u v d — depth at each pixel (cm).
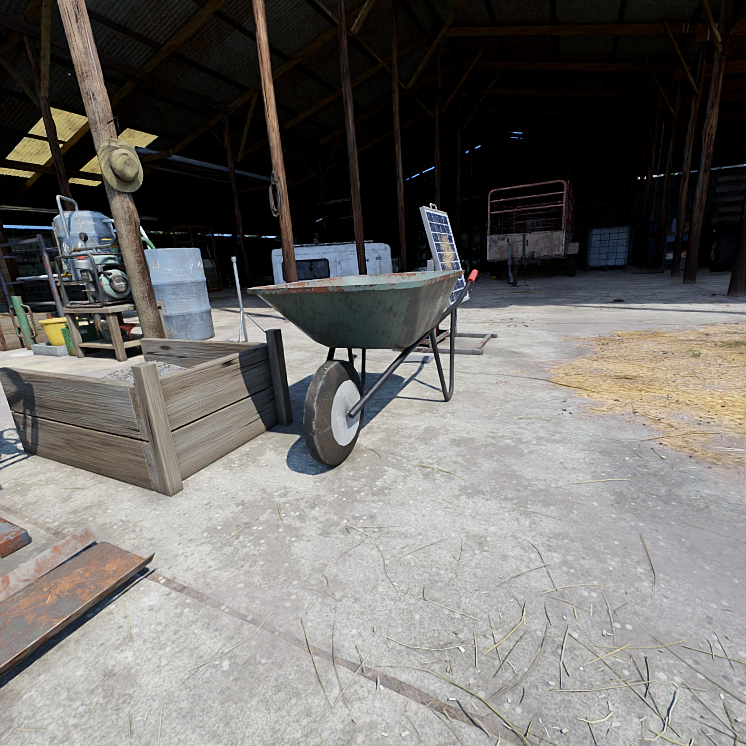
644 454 121.0
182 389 120.7
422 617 70.9
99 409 118.7
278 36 745.5
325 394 112.6
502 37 847.1
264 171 1325.6
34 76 565.8
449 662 62.7
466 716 55.6
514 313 419.9
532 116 1347.3
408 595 75.7
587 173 1509.9
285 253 450.7
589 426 142.4
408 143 1447.3
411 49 866.3
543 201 1598.3
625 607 70.2
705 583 74.1
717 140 1255.6
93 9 585.3
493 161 1477.0
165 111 866.7
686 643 63.3
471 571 80.5
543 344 272.0
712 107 542.8
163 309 354.6
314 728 54.9
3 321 386.7
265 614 73.6
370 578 80.4
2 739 56.1
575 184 1535.4
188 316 363.3
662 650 62.3
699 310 365.3
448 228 289.9
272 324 455.7
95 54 262.4
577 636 65.6
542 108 1248.5
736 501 96.6
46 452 143.2
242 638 69.1
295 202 1708.0
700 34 644.7
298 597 76.9
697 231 583.2
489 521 95.2
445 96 1175.2
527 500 102.3
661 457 118.2
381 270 774.6
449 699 57.6
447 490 109.0
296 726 55.3
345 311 118.0
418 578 79.6
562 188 1557.5
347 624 70.5
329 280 174.8
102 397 116.1
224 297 991.1
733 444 123.3
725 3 510.9
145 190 1206.8
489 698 57.0
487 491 107.3
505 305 489.3
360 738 53.4
